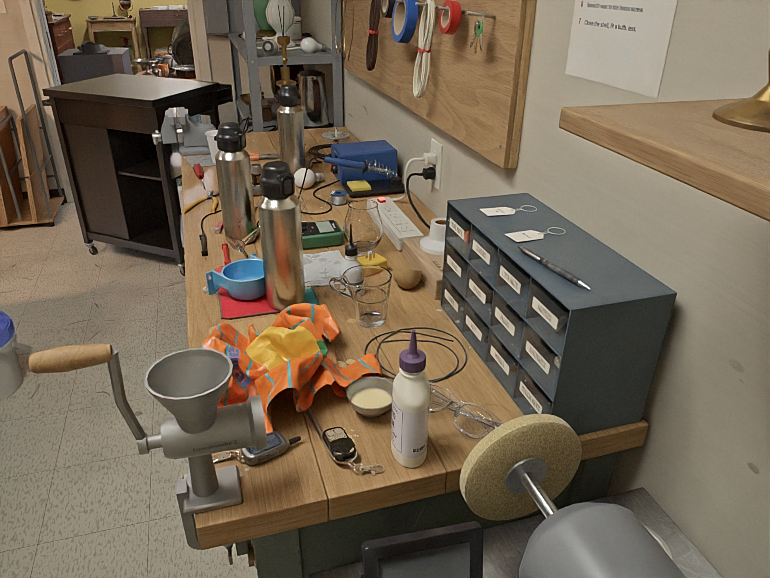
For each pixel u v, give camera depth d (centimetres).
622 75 81.9
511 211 98.6
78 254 337.6
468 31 118.3
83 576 161.3
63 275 315.1
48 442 206.1
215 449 67.1
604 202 89.6
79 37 803.9
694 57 69.8
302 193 166.7
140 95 279.1
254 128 228.9
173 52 531.5
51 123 383.5
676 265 77.2
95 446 204.9
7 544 169.6
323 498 72.3
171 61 506.3
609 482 91.8
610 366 77.8
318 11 258.6
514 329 85.3
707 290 72.7
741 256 67.3
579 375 76.8
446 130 135.3
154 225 337.1
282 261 104.7
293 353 87.6
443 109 135.4
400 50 157.3
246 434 67.2
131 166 312.5
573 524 55.0
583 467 88.2
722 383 72.3
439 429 83.3
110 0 794.9
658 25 74.4
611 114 50.0
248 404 68.5
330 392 90.1
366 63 172.1
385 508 81.9
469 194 135.3
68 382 235.6
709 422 75.2
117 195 310.0
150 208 331.6
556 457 68.9
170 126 196.3
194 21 382.2
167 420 66.8
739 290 68.2
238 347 94.3
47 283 307.1
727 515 74.2
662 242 79.0
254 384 87.7
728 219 68.3
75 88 293.3
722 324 71.2
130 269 322.2
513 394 89.9
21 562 164.6
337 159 161.6
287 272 105.9
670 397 81.4
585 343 74.4
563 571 52.7
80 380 236.9
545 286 76.1
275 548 76.5
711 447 75.4
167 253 313.0
